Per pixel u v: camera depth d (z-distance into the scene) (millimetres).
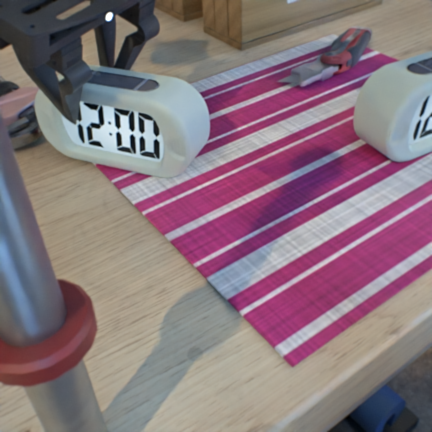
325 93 527
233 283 334
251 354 295
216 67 587
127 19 395
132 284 339
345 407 307
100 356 297
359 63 578
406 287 330
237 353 296
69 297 190
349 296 322
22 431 264
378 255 349
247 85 546
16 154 462
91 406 213
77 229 382
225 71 573
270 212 386
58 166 446
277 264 345
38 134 465
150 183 419
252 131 475
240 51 619
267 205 393
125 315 319
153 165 418
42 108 422
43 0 323
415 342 326
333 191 403
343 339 301
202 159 443
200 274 344
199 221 381
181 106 387
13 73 592
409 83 390
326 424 302
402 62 415
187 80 564
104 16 351
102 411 271
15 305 161
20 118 479
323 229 370
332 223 375
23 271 156
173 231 374
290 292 326
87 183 426
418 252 350
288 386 279
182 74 576
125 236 375
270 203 395
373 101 405
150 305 325
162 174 416
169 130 386
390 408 935
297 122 485
